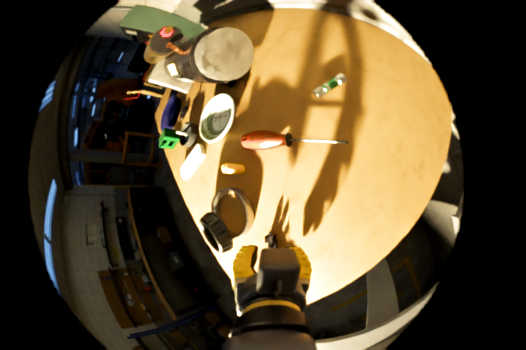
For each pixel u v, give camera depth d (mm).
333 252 141
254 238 215
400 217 88
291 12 148
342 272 128
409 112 70
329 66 135
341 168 142
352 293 725
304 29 144
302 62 161
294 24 153
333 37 115
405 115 76
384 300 135
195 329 1284
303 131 170
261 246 207
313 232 160
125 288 1269
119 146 3789
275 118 195
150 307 1328
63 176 1114
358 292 689
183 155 356
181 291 2000
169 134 350
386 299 131
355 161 130
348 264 125
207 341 1157
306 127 168
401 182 90
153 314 1244
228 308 1681
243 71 198
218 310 1849
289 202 183
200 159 293
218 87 280
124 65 8647
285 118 186
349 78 121
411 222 74
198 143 313
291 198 181
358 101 120
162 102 553
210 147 284
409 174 82
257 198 213
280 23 172
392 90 81
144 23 228
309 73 157
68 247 741
